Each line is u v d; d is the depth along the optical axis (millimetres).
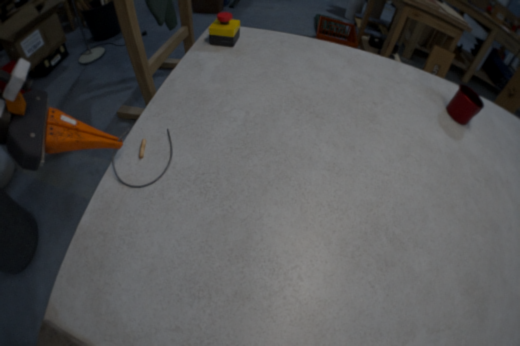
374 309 279
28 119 220
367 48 1910
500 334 227
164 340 247
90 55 1854
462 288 288
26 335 681
